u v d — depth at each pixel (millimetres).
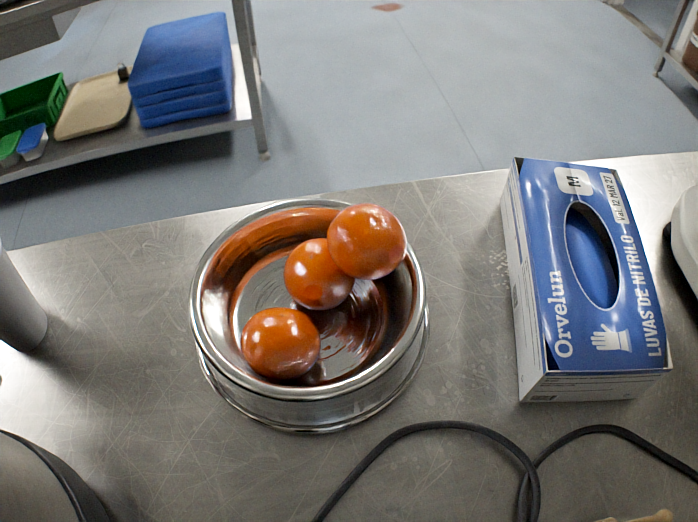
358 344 410
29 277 467
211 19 1795
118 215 1701
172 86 1553
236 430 374
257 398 339
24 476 221
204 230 506
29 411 369
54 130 1656
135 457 354
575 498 328
